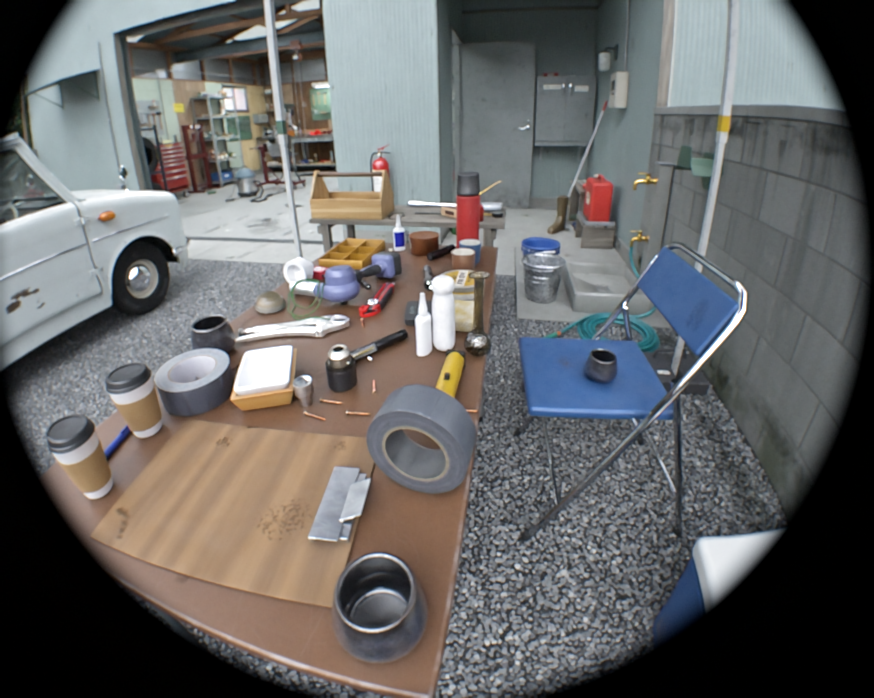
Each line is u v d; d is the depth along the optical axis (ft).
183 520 1.342
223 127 26.698
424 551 1.275
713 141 5.580
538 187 16.547
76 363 6.208
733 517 3.379
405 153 11.345
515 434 4.713
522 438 4.684
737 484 3.717
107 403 5.288
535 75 15.058
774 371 3.920
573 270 9.161
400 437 1.602
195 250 12.309
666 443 4.446
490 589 3.047
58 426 1.322
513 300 8.273
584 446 4.505
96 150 13.708
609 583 2.985
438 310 2.337
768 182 4.202
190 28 21.047
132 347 6.775
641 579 2.979
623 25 10.423
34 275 5.429
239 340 2.578
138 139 13.822
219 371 2.024
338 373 2.063
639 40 9.070
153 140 20.142
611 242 11.113
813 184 3.396
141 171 13.898
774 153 4.063
